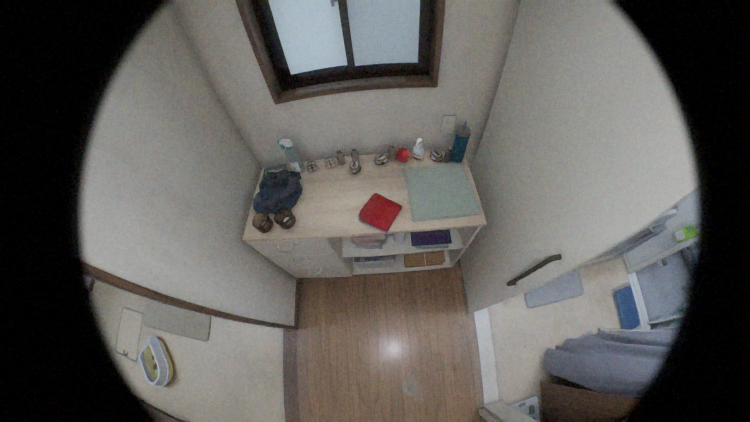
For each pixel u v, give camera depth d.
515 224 0.880
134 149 0.388
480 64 0.783
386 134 1.132
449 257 1.675
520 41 0.595
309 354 1.414
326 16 0.658
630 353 0.680
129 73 0.310
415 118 1.050
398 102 0.963
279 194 1.007
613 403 0.534
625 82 0.265
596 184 0.423
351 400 1.244
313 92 0.864
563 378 1.104
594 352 0.879
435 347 1.427
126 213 0.371
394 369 1.360
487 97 0.933
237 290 0.910
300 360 1.388
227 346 1.399
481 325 1.480
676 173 0.198
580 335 1.325
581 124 0.440
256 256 1.130
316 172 1.187
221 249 0.835
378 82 0.873
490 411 1.042
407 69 0.880
